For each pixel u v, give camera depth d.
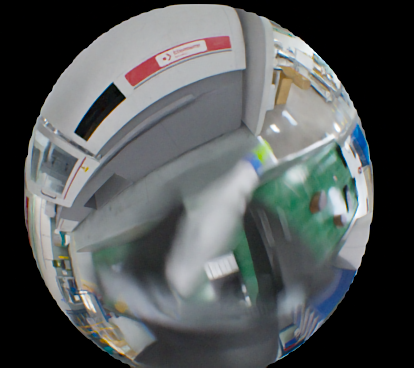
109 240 0.423
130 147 1.052
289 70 1.269
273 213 0.069
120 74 0.384
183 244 0.086
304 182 0.374
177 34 0.261
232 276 0.335
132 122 0.822
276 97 1.322
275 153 1.269
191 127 1.161
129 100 0.605
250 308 0.302
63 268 1.529
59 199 0.817
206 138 1.404
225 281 0.333
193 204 0.356
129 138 0.871
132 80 0.475
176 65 0.502
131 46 0.228
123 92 0.521
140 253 0.053
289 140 1.246
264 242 0.051
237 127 1.383
